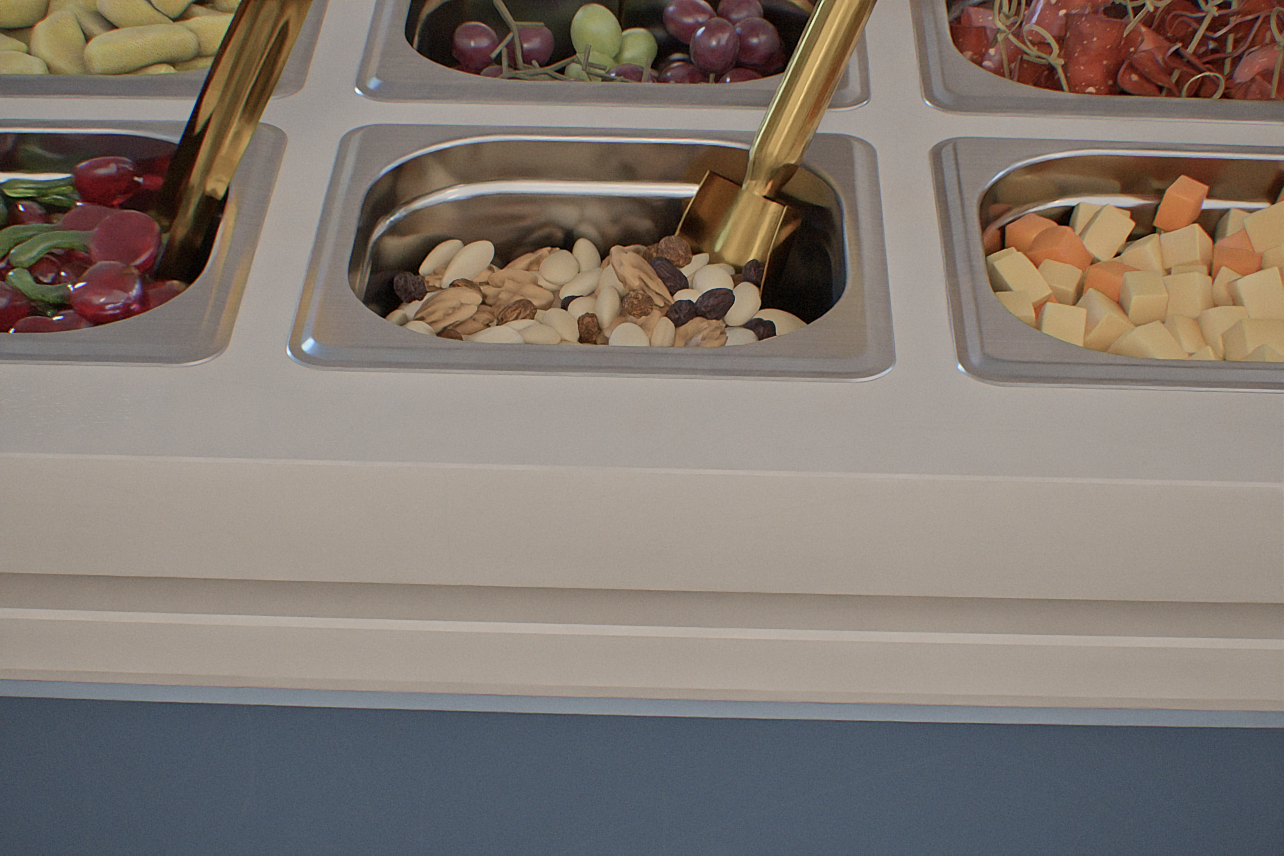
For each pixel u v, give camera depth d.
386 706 0.891
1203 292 0.918
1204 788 0.905
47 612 0.856
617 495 0.824
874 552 0.832
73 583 0.867
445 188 0.990
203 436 0.833
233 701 0.892
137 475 0.825
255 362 0.868
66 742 0.907
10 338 0.870
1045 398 0.855
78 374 0.861
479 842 0.923
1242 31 1.078
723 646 0.854
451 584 0.842
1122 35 1.053
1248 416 0.848
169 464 0.823
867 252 0.922
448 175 0.988
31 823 0.924
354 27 1.069
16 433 0.833
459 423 0.840
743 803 0.912
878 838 0.918
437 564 0.838
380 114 1.008
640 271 0.959
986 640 0.851
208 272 0.905
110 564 0.841
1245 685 0.857
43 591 0.864
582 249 0.992
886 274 0.914
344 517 0.830
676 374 0.862
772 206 0.982
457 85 1.020
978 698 0.863
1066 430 0.841
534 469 0.821
